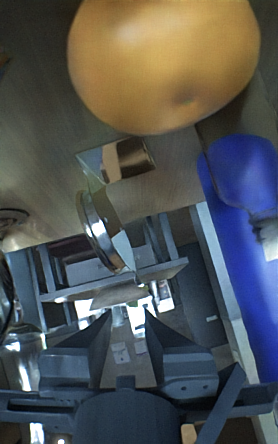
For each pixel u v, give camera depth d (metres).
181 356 0.188
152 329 0.220
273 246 0.152
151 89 0.089
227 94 0.102
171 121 0.108
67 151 0.222
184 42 0.081
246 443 3.597
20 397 0.177
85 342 0.194
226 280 2.203
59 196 0.298
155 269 1.602
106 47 0.082
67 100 0.168
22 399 0.175
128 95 0.090
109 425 0.144
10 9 0.104
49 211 0.329
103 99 0.093
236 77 0.096
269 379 0.243
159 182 0.343
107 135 0.218
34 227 0.365
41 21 0.114
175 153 0.282
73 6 0.112
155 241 2.765
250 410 0.185
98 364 0.212
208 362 0.190
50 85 0.152
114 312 6.660
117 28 0.080
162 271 1.682
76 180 0.275
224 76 0.092
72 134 0.203
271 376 0.241
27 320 1.937
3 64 0.108
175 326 6.704
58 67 0.142
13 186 0.247
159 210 0.455
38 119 0.176
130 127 0.105
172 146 0.266
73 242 1.741
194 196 0.436
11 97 0.150
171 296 6.829
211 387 0.182
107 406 0.155
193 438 3.591
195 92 0.096
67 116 0.183
